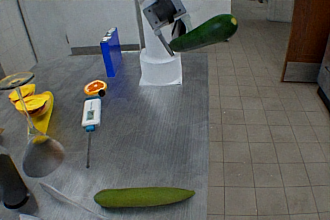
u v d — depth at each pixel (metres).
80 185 0.413
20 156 0.481
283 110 1.881
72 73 0.803
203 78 0.695
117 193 0.358
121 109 0.602
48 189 0.387
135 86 0.689
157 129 0.529
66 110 0.618
